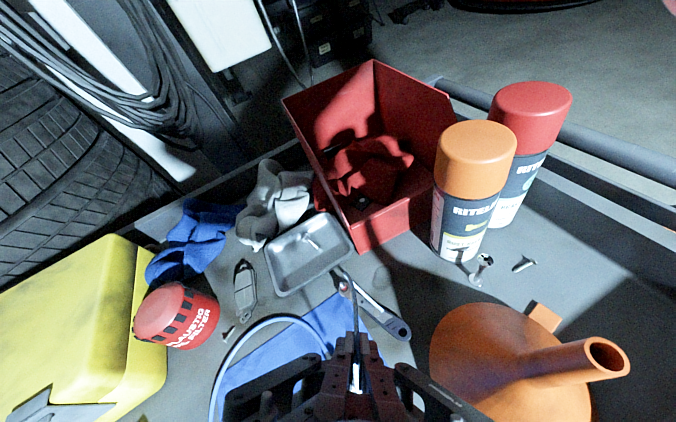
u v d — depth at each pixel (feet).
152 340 0.971
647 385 0.711
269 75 11.351
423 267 1.107
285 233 1.350
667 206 0.864
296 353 1.005
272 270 1.212
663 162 0.965
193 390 1.017
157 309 0.990
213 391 0.974
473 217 0.797
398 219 1.144
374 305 1.000
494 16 9.092
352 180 1.434
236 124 2.987
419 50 8.810
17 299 1.123
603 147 1.101
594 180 1.024
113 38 1.986
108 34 1.960
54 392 0.781
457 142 0.681
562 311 0.874
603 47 6.040
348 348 0.524
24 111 1.727
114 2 1.869
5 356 0.926
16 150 1.637
